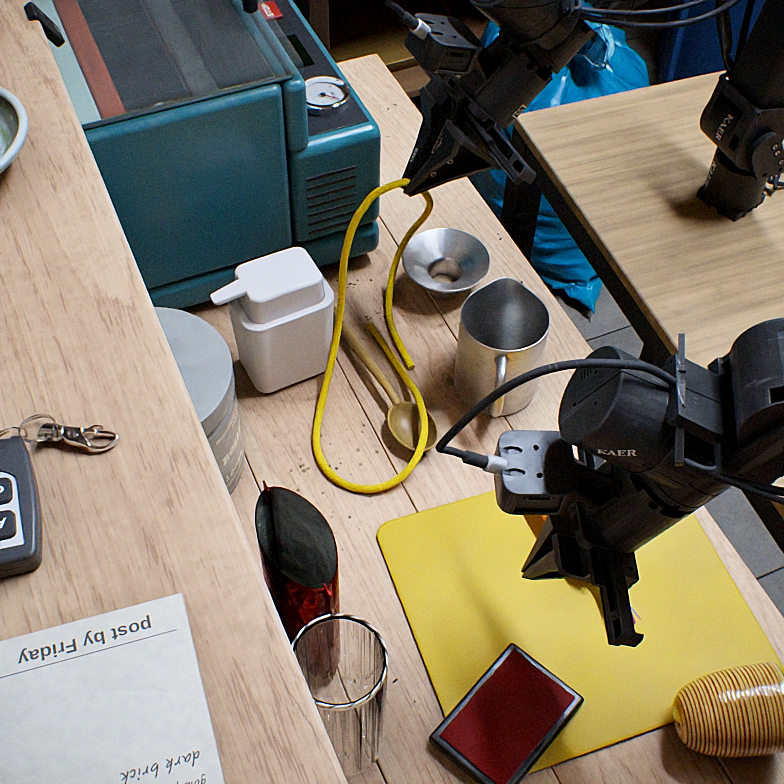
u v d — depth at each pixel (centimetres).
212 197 94.2
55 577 40.4
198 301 103.3
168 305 101.9
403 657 83.4
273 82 88.7
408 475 94.1
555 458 64.5
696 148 118.9
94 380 46.4
